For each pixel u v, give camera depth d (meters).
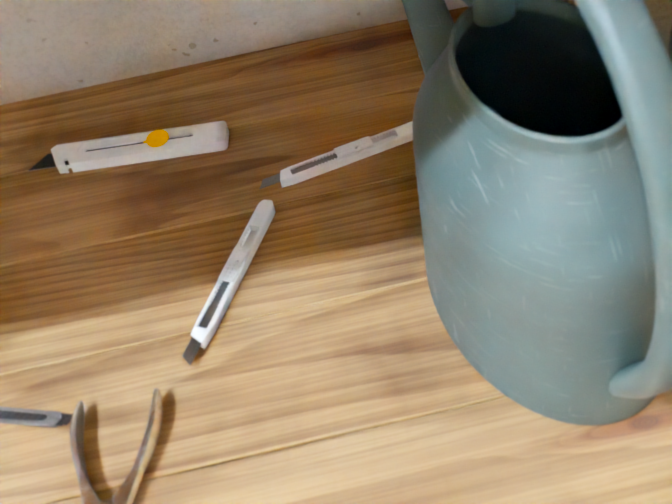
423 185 0.552
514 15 0.568
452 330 0.601
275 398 0.602
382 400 0.592
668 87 0.390
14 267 0.716
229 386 0.613
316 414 0.590
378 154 0.758
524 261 0.483
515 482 0.541
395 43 0.864
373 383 0.602
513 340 0.532
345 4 0.895
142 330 0.656
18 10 0.836
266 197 0.737
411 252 0.678
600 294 0.477
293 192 0.738
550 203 0.469
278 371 0.617
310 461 0.567
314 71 0.848
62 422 0.606
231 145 0.788
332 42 0.877
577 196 0.465
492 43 0.618
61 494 0.571
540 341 0.517
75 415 0.593
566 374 0.527
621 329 0.497
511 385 0.564
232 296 0.665
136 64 0.896
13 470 0.588
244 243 0.702
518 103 0.656
